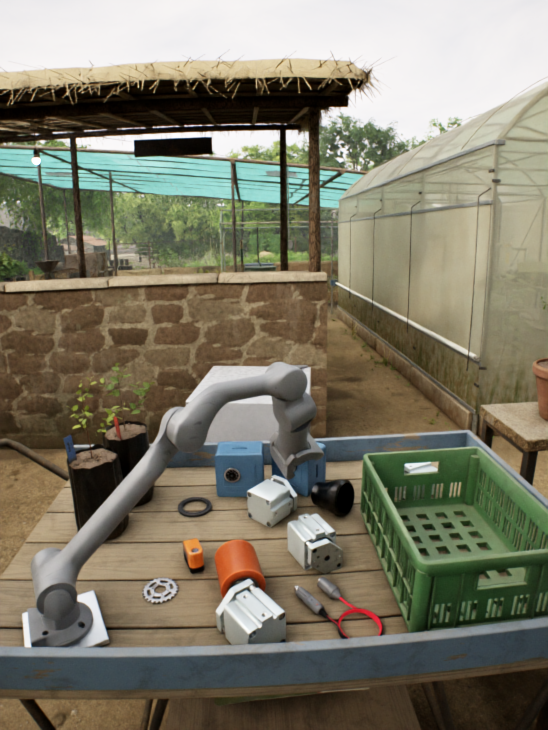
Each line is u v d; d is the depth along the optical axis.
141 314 2.972
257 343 3.057
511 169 2.820
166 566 0.943
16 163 9.370
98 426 3.147
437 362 3.868
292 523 0.968
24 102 2.768
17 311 2.936
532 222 2.911
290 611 0.817
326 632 0.767
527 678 1.392
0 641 0.739
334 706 1.030
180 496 1.218
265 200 15.008
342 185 9.802
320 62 2.254
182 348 3.045
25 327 2.957
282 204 5.230
